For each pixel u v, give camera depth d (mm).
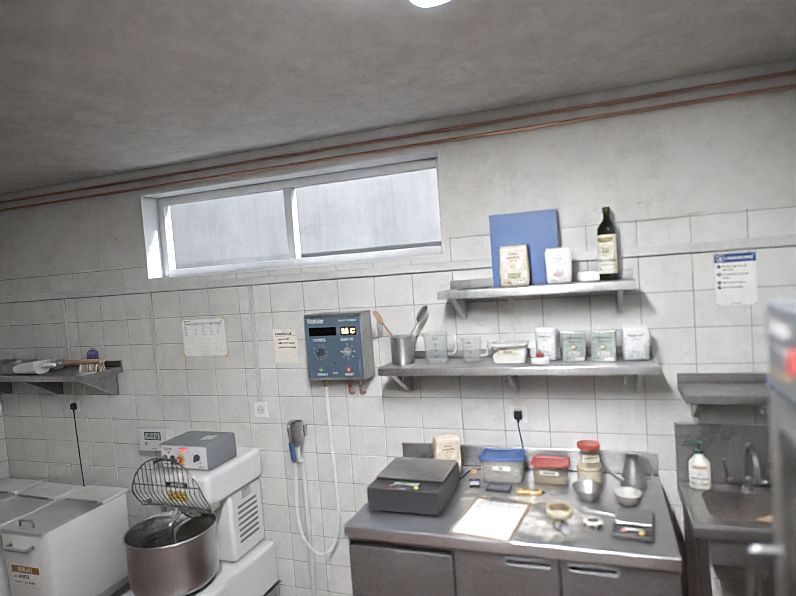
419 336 2693
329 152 2781
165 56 1657
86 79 1788
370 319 2756
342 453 2887
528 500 2204
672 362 2319
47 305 3533
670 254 2291
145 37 1522
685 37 1814
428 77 2010
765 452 2205
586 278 2398
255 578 2834
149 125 2341
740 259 2203
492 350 2563
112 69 1724
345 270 2781
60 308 3496
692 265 2267
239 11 1416
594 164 2363
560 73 2074
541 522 2011
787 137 2121
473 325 2597
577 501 2163
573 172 2394
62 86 1833
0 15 1346
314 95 2114
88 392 3470
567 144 2394
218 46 1615
